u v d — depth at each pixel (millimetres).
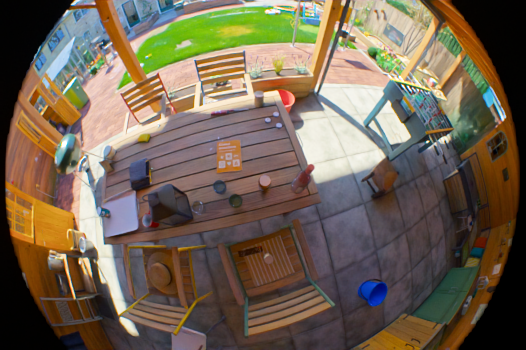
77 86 1822
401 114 1240
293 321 624
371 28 3405
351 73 2521
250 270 1082
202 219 902
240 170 993
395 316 1170
